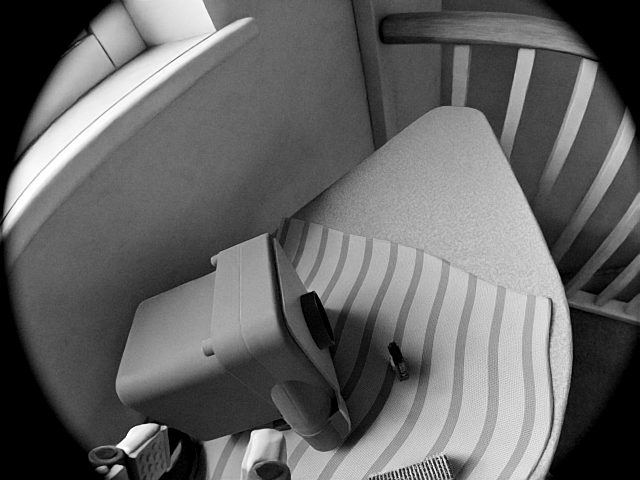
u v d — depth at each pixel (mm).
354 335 288
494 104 1406
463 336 263
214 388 177
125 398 168
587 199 668
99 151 213
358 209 387
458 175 381
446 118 460
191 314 197
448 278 299
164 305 214
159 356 177
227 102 354
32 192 179
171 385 168
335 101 582
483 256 305
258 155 429
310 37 458
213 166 362
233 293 181
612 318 944
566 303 257
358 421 242
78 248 244
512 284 280
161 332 193
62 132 244
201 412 194
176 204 329
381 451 224
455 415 226
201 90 317
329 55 520
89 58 305
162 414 185
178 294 219
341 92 594
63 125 261
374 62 623
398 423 233
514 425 210
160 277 333
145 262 311
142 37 358
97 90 306
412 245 335
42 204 184
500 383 231
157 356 177
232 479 232
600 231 1669
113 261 278
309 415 193
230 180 393
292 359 169
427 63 1133
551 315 253
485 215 335
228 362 158
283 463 80
